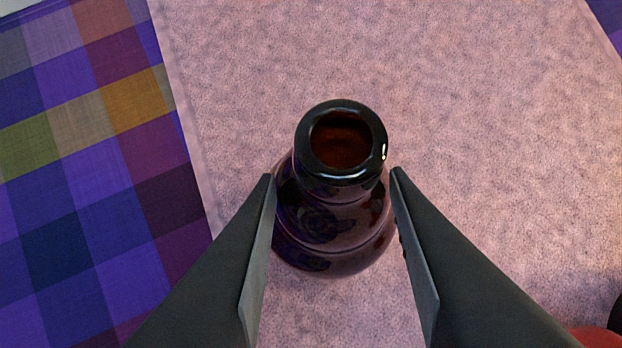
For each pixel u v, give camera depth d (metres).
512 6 0.371
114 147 0.336
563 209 0.318
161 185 0.327
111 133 0.339
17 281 0.306
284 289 0.301
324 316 0.296
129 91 0.350
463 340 0.087
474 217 0.316
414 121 0.338
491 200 0.320
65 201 0.323
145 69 0.356
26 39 0.365
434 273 0.108
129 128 0.340
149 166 0.331
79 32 0.367
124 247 0.313
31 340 0.294
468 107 0.342
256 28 0.363
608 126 0.338
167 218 0.319
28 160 0.333
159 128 0.340
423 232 0.123
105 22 0.369
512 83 0.349
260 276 0.127
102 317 0.299
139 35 0.366
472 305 0.094
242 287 0.110
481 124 0.338
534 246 0.310
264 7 0.369
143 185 0.327
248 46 0.358
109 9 0.373
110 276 0.307
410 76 0.350
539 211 0.318
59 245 0.313
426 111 0.341
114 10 0.373
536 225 0.314
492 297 0.096
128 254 0.312
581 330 0.250
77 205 0.322
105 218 0.319
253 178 0.325
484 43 0.359
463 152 0.331
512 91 0.346
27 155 0.334
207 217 0.316
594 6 0.376
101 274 0.307
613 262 0.307
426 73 0.351
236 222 0.135
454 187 0.323
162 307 0.101
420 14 0.368
